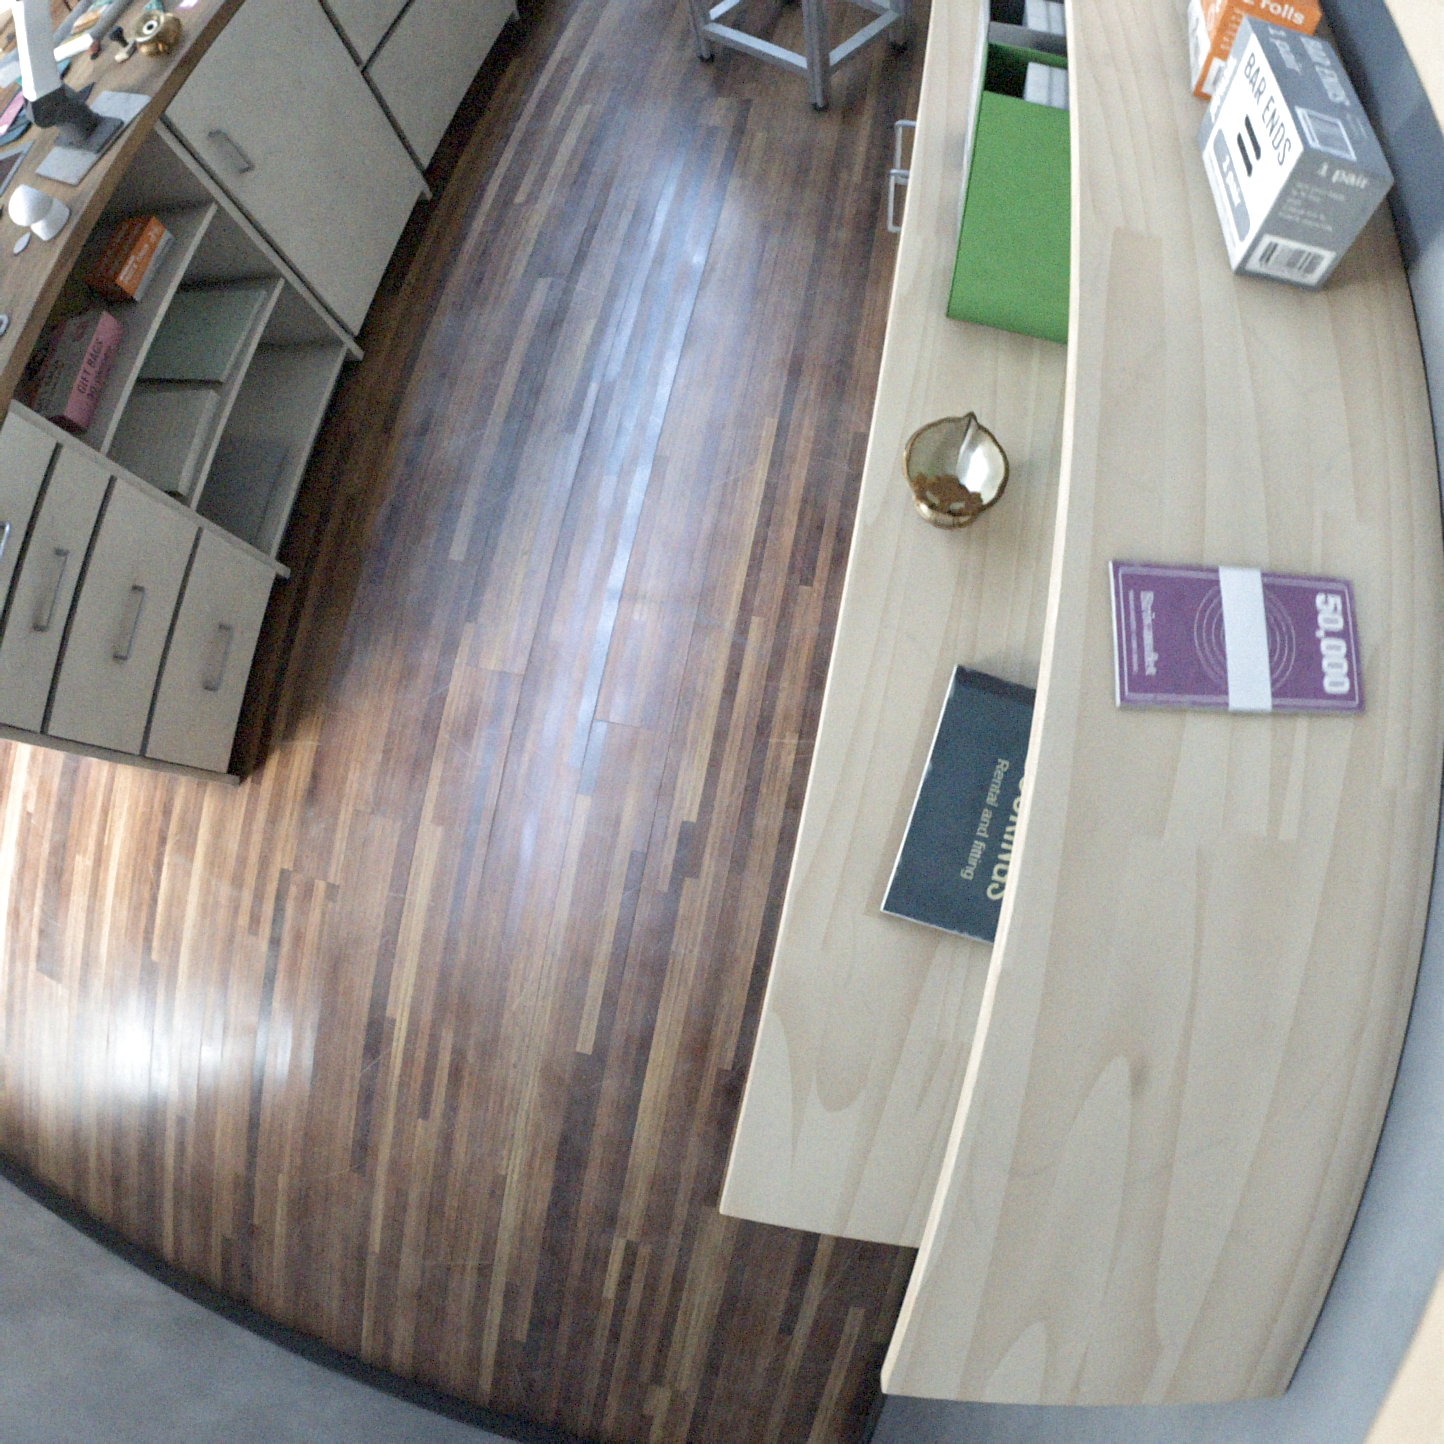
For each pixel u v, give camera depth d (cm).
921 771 77.6
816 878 77.1
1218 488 42.4
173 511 141.7
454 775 175.5
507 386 187.5
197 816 180.6
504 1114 164.6
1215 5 39.5
